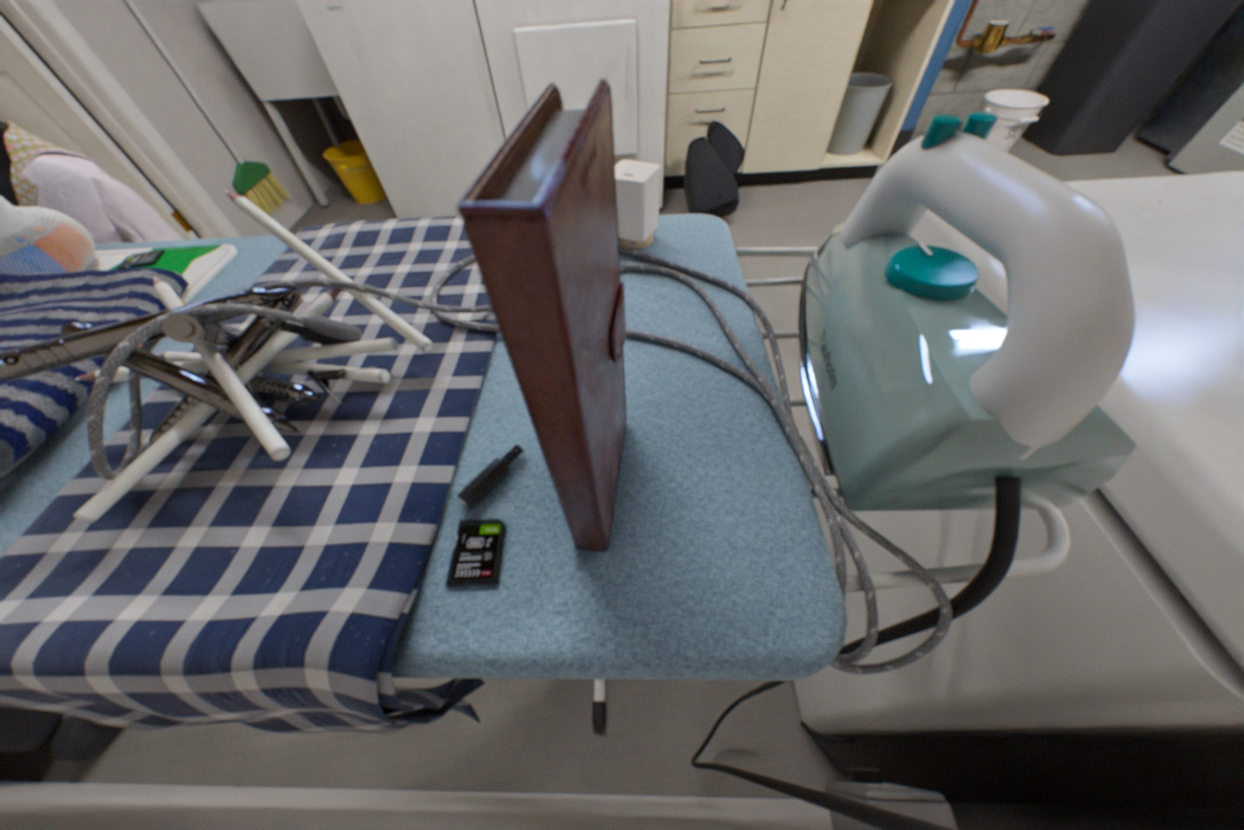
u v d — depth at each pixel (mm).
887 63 2113
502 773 828
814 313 280
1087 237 137
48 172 1071
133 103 1585
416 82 1778
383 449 235
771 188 2282
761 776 375
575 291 94
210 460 238
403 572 189
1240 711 227
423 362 278
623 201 324
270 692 170
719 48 1812
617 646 171
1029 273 147
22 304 319
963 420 162
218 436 249
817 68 1862
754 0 1693
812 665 166
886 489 185
